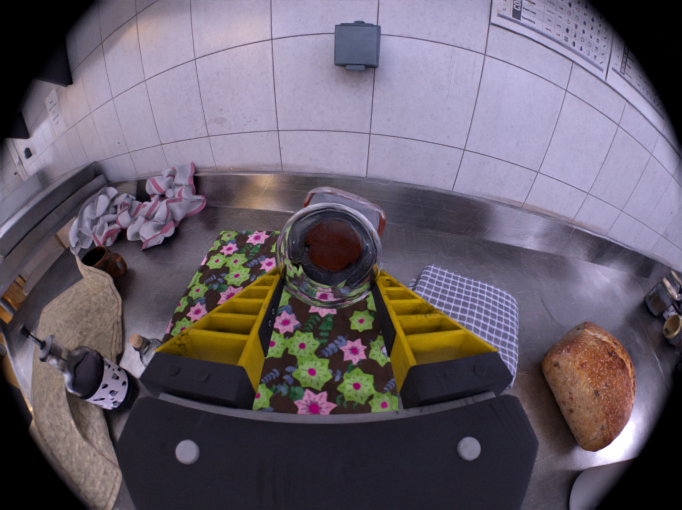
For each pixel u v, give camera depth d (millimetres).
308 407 229
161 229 443
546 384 221
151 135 448
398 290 106
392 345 80
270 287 103
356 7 231
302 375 258
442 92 316
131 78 318
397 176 457
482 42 227
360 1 222
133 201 500
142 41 250
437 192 423
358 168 462
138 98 364
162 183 463
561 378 187
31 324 204
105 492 79
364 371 264
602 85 168
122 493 92
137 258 398
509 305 257
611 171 273
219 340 69
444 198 428
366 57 264
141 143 467
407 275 388
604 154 259
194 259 403
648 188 230
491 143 355
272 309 92
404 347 68
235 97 376
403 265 405
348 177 447
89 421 138
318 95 363
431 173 435
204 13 232
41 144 443
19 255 232
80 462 89
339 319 321
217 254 414
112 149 483
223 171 488
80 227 402
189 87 356
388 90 336
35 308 238
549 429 171
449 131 364
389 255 424
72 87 284
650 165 194
